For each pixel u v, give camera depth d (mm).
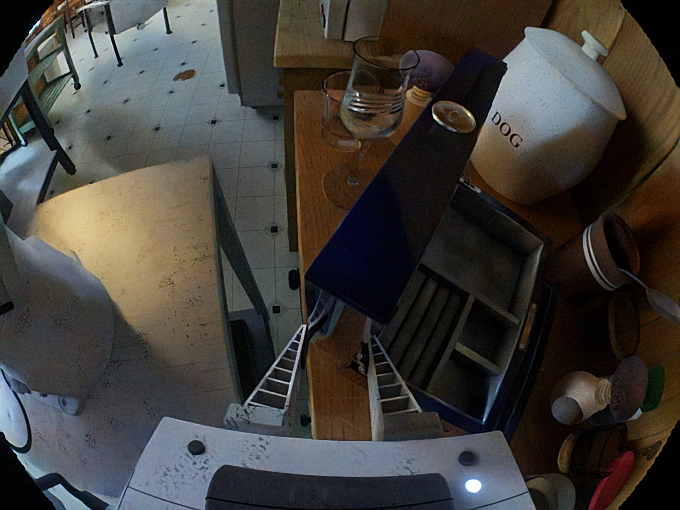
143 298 269
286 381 149
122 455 203
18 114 1127
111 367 237
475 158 374
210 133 1452
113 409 221
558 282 297
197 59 1727
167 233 300
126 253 285
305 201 338
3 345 108
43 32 724
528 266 267
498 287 273
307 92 414
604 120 213
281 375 148
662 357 216
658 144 216
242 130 1477
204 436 93
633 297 297
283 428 106
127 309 262
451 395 229
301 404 1016
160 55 1745
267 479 70
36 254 171
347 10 404
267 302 1150
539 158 280
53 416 196
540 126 257
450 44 439
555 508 180
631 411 151
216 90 1595
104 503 57
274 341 1096
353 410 258
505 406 254
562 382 257
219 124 1482
